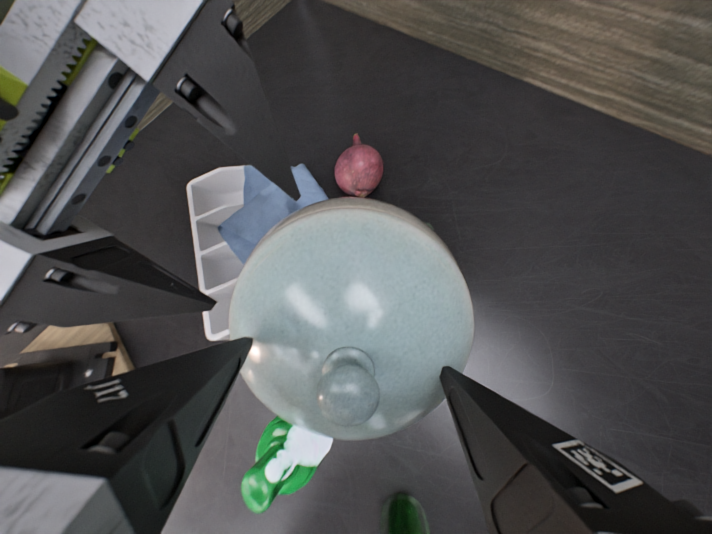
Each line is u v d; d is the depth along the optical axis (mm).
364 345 94
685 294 248
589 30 279
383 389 98
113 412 52
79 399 54
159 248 402
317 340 95
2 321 85
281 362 101
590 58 296
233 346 92
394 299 96
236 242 303
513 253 292
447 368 105
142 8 67
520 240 295
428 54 417
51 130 77
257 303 105
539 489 55
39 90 69
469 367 265
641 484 57
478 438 76
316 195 348
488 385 257
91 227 109
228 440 291
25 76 65
